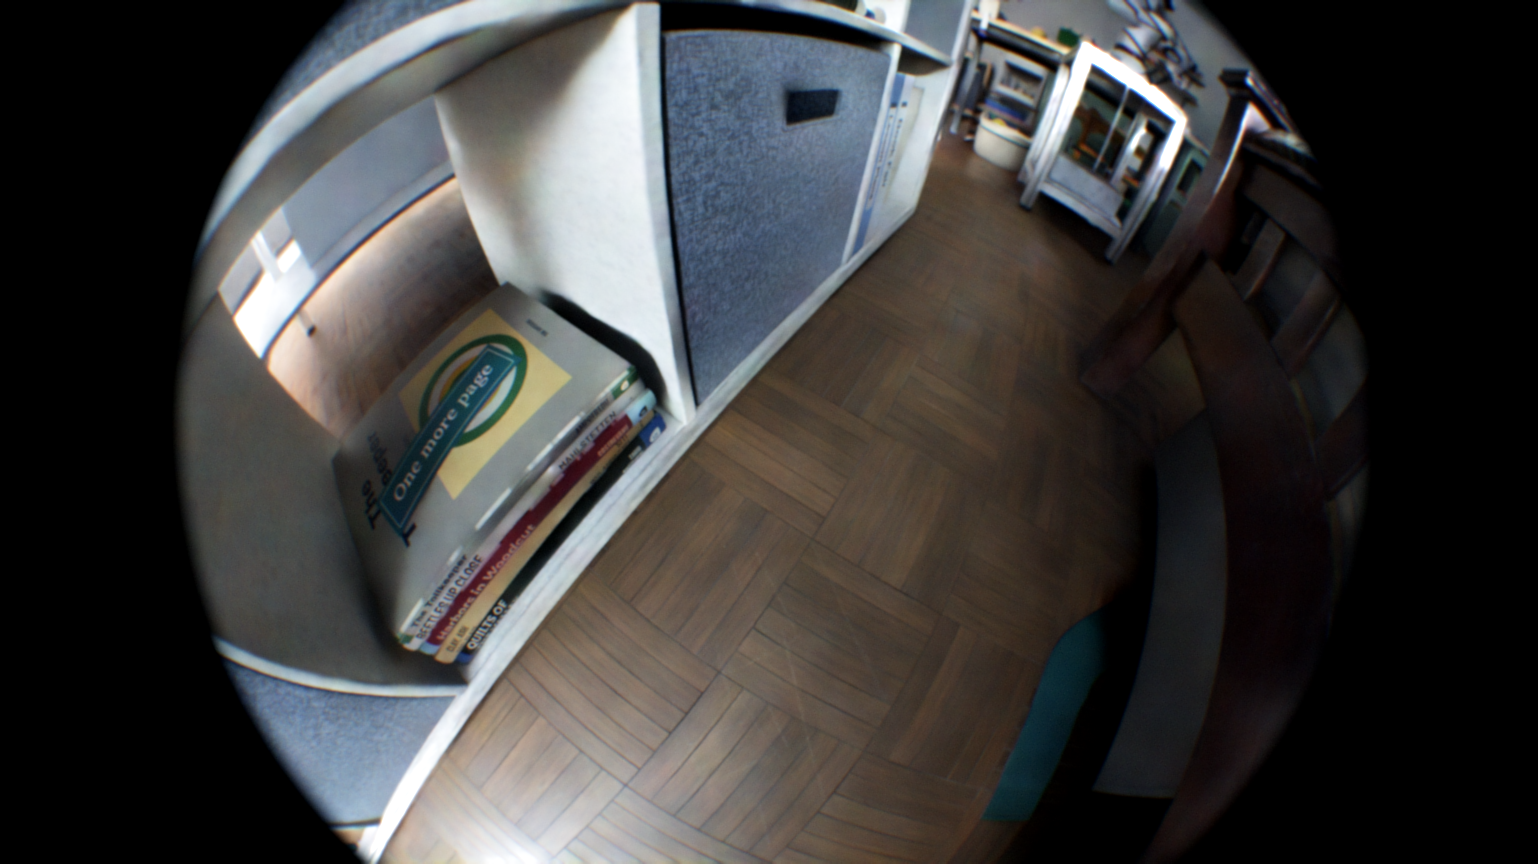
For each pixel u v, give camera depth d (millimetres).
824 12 149
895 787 215
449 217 711
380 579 142
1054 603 314
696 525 346
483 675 206
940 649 292
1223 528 203
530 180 203
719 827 187
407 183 353
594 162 161
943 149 1241
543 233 249
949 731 245
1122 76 372
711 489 367
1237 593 87
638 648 278
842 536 351
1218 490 236
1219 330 187
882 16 207
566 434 222
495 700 220
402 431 205
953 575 333
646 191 162
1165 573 283
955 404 452
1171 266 278
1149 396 525
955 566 339
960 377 478
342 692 66
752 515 356
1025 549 350
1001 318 568
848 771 227
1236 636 69
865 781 220
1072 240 902
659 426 332
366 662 101
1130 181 936
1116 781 133
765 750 237
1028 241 795
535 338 263
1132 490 400
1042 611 310
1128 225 724
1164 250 298
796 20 180
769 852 173
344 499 162
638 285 228
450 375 238
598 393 241
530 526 224
